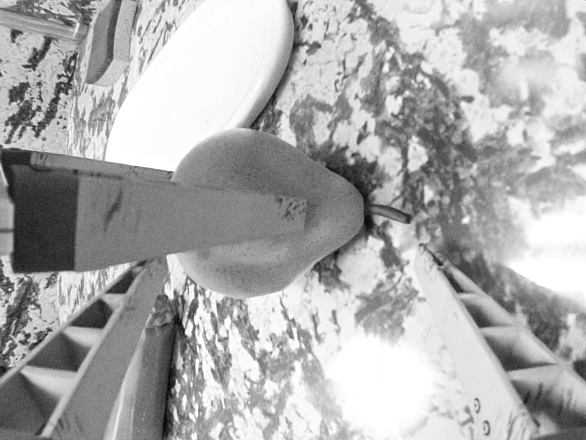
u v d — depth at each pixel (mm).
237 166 133
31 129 510
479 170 129
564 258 107
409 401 143
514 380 69
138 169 163
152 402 257
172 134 273
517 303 117
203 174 133
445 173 138
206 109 242
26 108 501
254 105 200
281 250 136
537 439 54
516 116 119
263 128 212
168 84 284
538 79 113
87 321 92
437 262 117
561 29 105
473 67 130
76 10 478
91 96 459
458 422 128
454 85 136
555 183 110
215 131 230
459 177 134
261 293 151
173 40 270
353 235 153
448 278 111
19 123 496
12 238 59
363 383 159
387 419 149
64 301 508
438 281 107
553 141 110
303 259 145
